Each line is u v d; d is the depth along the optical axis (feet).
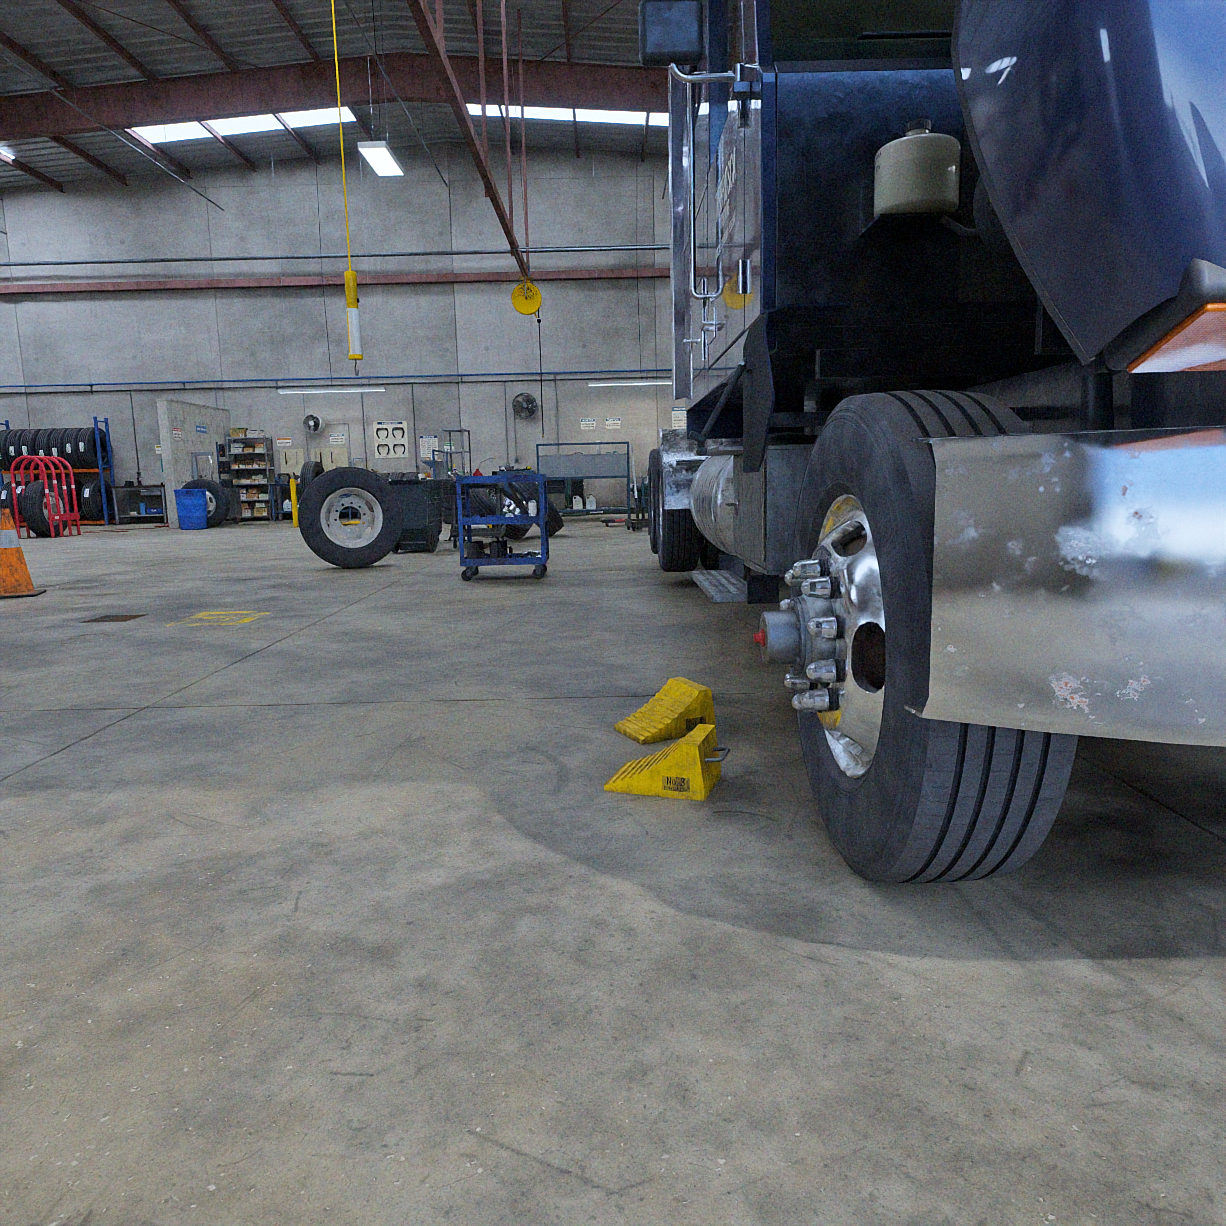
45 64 48.463
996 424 4.994
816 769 6.627
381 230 65.897
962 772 4.541
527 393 66.783
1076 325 2.979
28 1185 3.517
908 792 4.707
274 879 6.189
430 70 50.375
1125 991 4.629
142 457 68.412
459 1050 4.284
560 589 21.830
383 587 23.149
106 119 50.757
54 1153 3.684
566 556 30.897
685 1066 4.128
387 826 7.090
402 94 50.566
